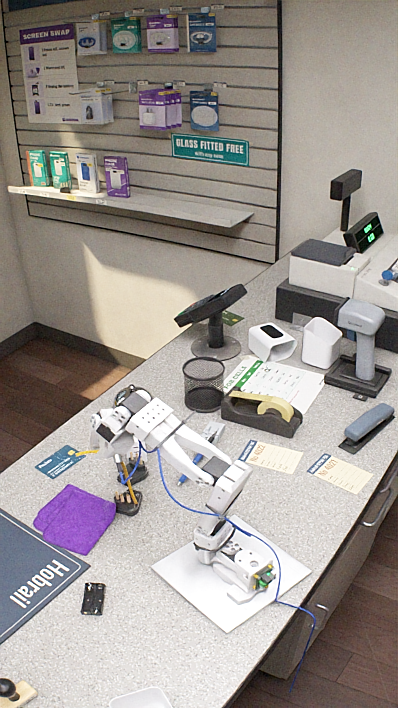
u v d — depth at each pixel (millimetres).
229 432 1163
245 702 1465
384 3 1318
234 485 714
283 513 984
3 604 826
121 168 2074
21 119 2272
